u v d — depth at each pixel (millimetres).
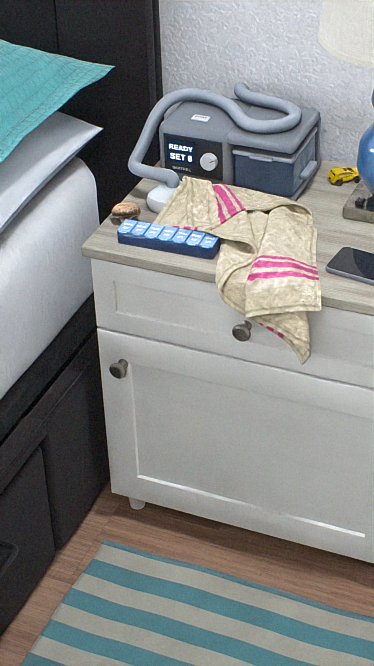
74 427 2314
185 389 2215
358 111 2265
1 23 2358
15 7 2325
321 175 2272
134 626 2236
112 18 2258
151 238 2069
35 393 2248
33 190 2166
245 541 2403
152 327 2156
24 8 2320
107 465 2500
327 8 1934
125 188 2464
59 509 2327
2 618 2195
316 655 2169
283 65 2274
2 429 2158
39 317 2239
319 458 2180
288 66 2271
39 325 2245
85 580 2325
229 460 2268
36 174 2176
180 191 2154
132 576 2330
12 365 2182
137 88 2324
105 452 2477
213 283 2051
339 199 2200
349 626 2216
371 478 2148
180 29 2316
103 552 2381
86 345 2371
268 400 2152
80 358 2337
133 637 2215
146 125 2249
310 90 2280
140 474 2381
